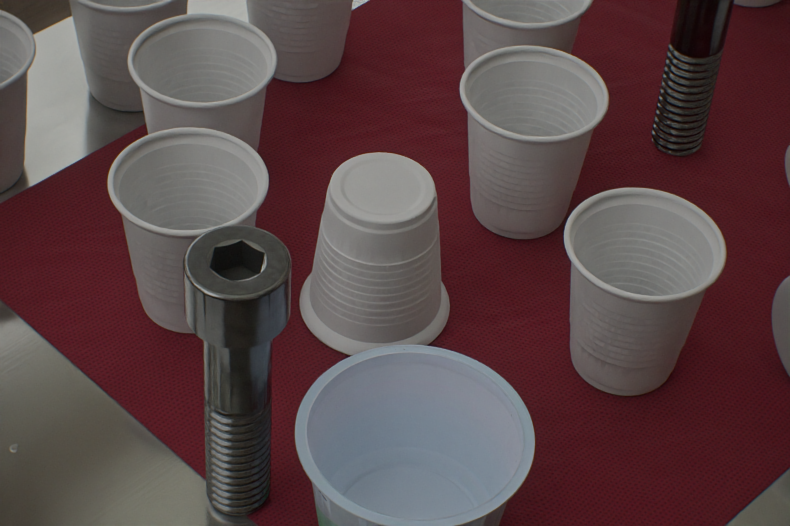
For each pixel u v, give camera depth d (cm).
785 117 98.2
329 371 75.4
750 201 93.3
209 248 69.0
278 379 82.9
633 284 85.2
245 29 89.5
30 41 87.5
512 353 84.9
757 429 82.4
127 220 80.5
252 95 85.5
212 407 73.0
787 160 92.1
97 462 79.1
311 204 91.3
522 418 74.2
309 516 77.6
